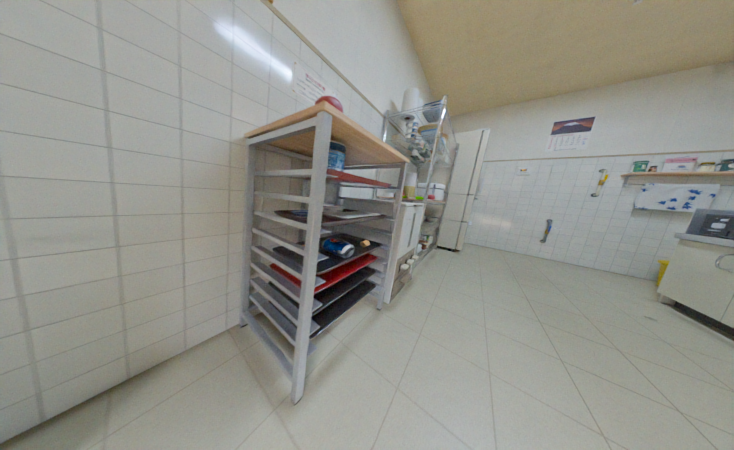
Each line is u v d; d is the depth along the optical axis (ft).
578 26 3.460
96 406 1.200
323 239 2.364
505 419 1.320
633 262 4.799
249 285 1.932
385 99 3.644
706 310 2.709
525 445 1.184
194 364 1.529
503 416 1.338
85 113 1.016
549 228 5.564
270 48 1.726
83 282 1.123
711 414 1.475
